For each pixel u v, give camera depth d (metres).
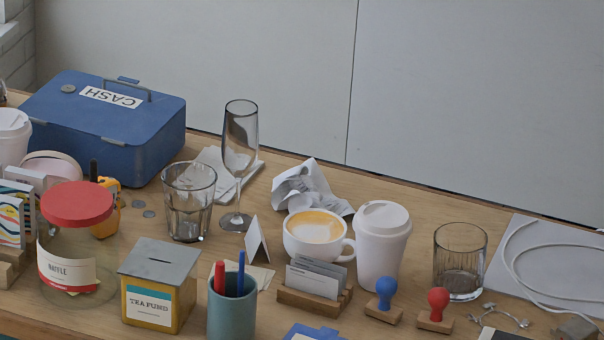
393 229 2.358
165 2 3.758
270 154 2.755
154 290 2.292
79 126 2.625
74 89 2.720
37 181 2.448
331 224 2.481
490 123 3.609
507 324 2.389
